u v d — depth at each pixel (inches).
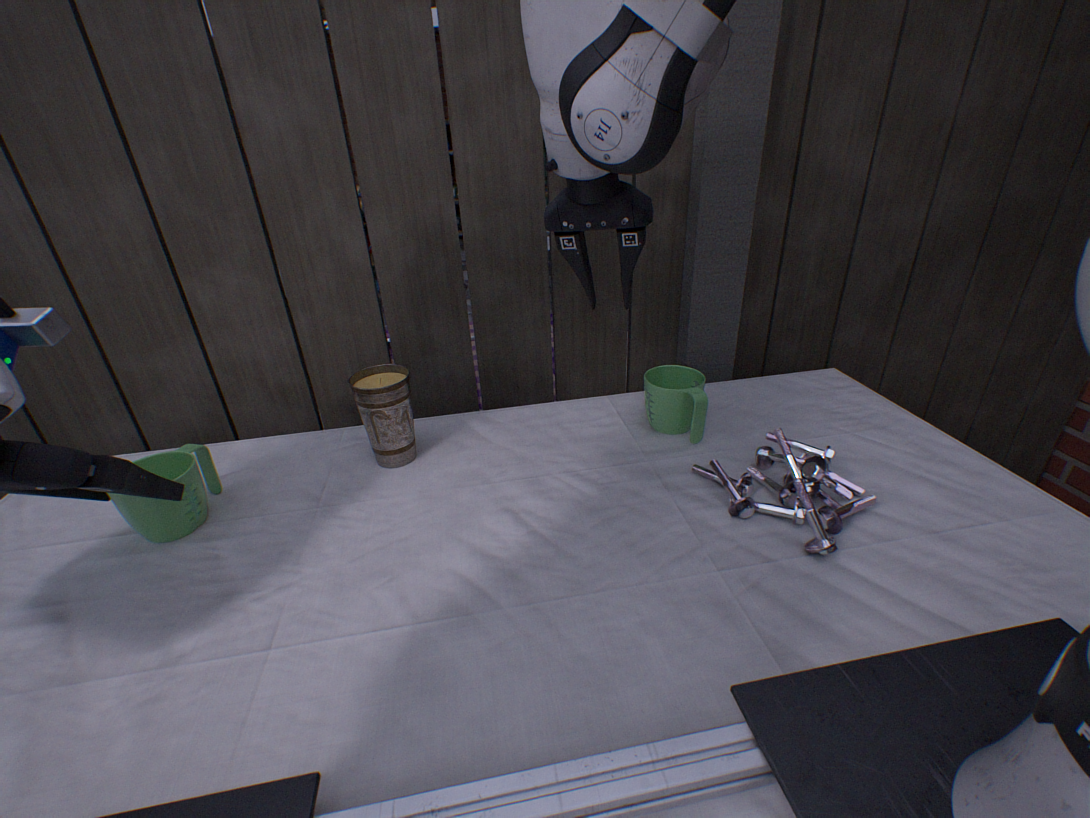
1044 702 10.50
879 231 38.23
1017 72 34.79
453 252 33.38
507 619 19.58
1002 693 14.83
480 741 15.67
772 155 34.30
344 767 15.19
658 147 15.66
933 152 36.25
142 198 29.00
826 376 36.90
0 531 25.54
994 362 46.10
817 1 30.71
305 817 12.85
